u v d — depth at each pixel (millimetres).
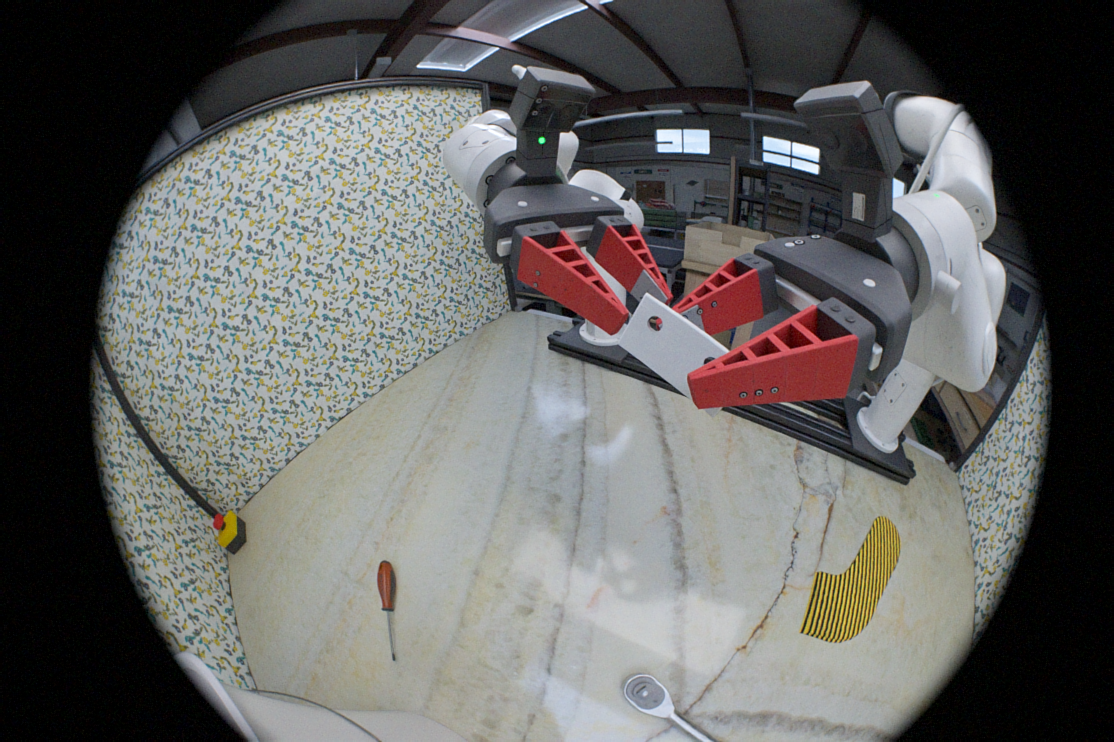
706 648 184
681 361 117
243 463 298
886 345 53
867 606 128
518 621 236
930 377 171
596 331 607
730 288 118
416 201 511
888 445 270
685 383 119
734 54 1338
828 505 281
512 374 626
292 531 283
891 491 244
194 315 147
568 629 228
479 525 342
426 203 535
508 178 154
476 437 477
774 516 298
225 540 171
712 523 314
